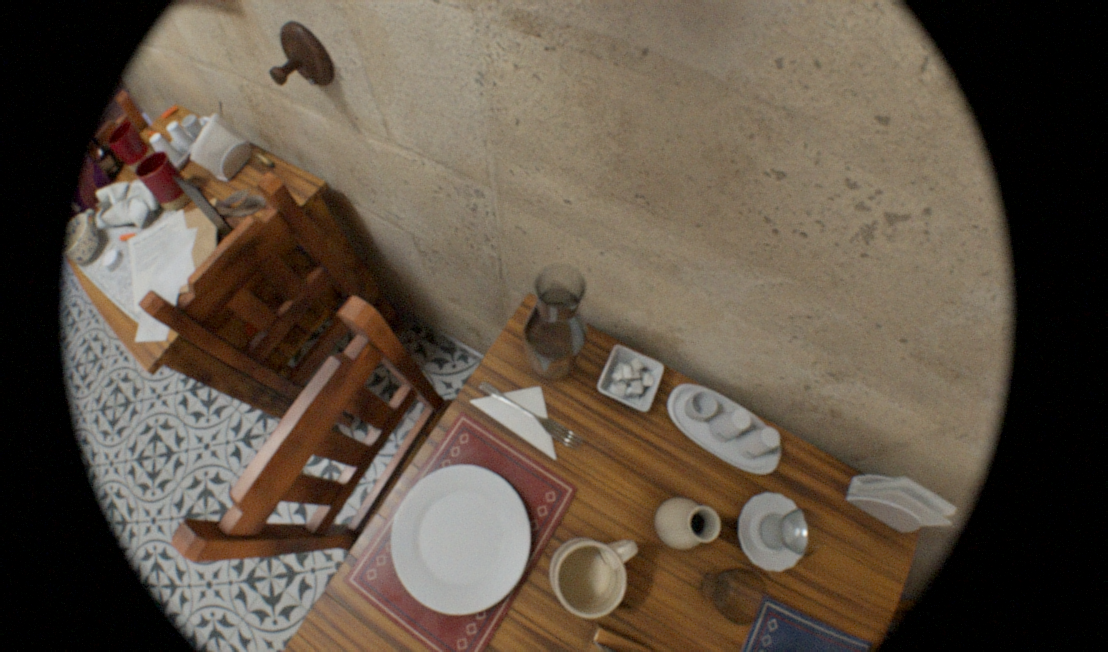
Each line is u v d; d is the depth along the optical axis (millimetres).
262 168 905
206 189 879
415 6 415
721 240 455
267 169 903
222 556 472
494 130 513
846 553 575
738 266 473
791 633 525
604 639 508
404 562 556
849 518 599
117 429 1356
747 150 354
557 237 623
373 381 1472
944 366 402
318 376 561
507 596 554
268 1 521
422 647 525
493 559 569
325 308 1098
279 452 523
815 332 483
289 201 760
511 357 717
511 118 480
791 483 626
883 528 589
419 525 586
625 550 507
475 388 692
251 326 1019
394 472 951
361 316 562
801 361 540
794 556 563
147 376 1457
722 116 342
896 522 567
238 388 946
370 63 528
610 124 413
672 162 410
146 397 1419
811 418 634
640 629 539
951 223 291
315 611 539
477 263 853
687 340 656
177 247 796
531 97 439
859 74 256
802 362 540
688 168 405
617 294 660
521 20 370
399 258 1096
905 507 527
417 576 550
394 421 827
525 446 651
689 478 631
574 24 347
